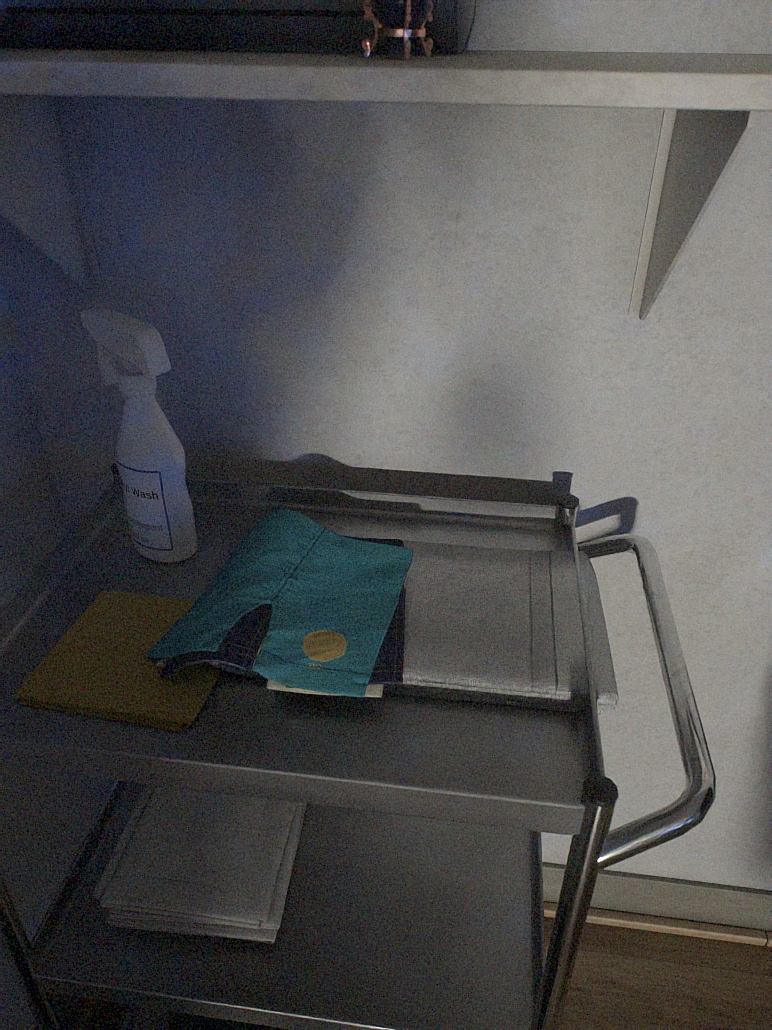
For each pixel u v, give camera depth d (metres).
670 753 1.072
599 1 0.635
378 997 0.742
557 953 0.593
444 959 0.772
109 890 0.781
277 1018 0.712
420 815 0.531
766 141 0.672
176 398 0.882
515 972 0.762
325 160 0.728
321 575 0.704
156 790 0.880
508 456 0.865
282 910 0.781
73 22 0.603
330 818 0.906
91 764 0.550
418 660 0.622
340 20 0.571
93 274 0.814
